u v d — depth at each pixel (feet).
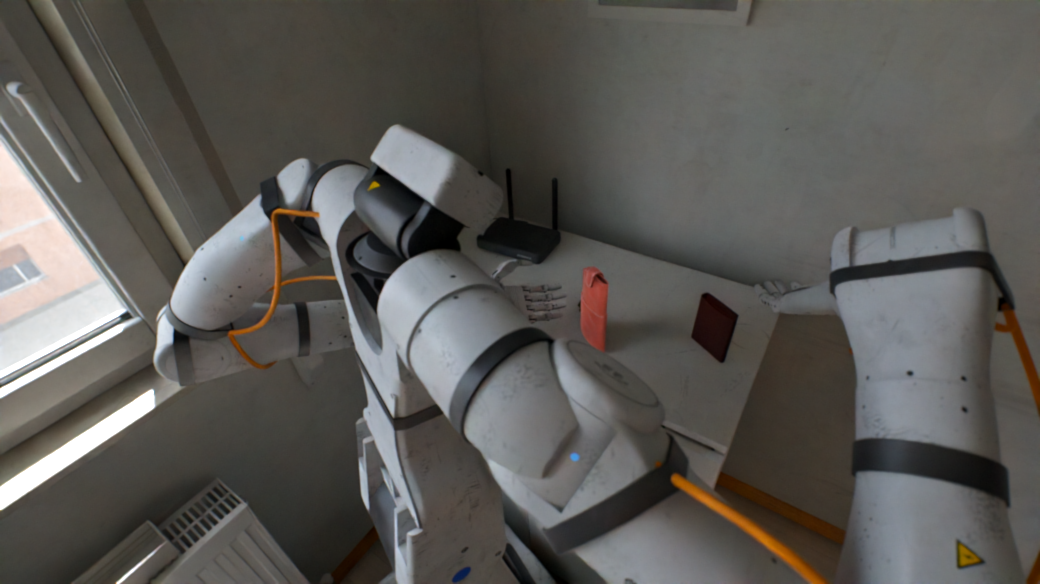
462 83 4.214
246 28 2.660
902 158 2.990
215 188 2.787
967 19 2.516
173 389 2.888
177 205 2.651
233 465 3.485
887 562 0.985
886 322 1.202
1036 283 2.952
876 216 3.242
